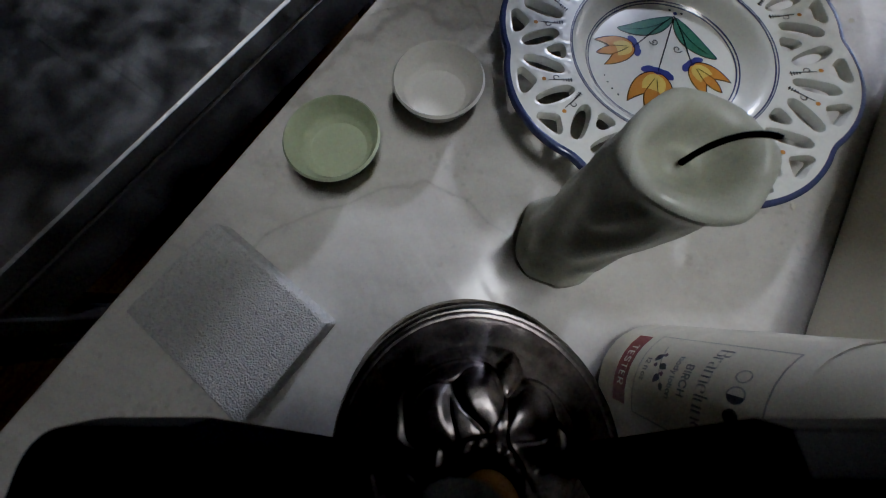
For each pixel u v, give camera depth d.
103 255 0.217
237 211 0.199
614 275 0.187
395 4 0.240
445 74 0.214
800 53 0.200
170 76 0.204
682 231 0.094
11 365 1.020
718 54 0.214
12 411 0.986
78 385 0.174
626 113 0.201
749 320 0.181
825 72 0.194
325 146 0.201
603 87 0.208
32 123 0.196
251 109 0.249
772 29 0.205
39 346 0.215
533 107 0.188
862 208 0.187
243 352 0.161
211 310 0.166
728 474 0.051
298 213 0.198
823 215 0.196
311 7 0.242
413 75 0.211
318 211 0.198
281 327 0.164
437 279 0.187
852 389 0.074
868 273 0.166
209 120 0.225
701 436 0.056
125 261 1.104
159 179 0.219
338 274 0.188
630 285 0.186
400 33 0.233
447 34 0.232
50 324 0.213
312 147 0.201
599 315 0.182
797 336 0.103
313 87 0.221
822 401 0.077
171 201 0.237
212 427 0.055
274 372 0.158
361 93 0.220
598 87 0.207
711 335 0.126
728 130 0.087
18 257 0.176
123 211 0.211
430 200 0.200
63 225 0.185
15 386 1.004
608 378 0.160
